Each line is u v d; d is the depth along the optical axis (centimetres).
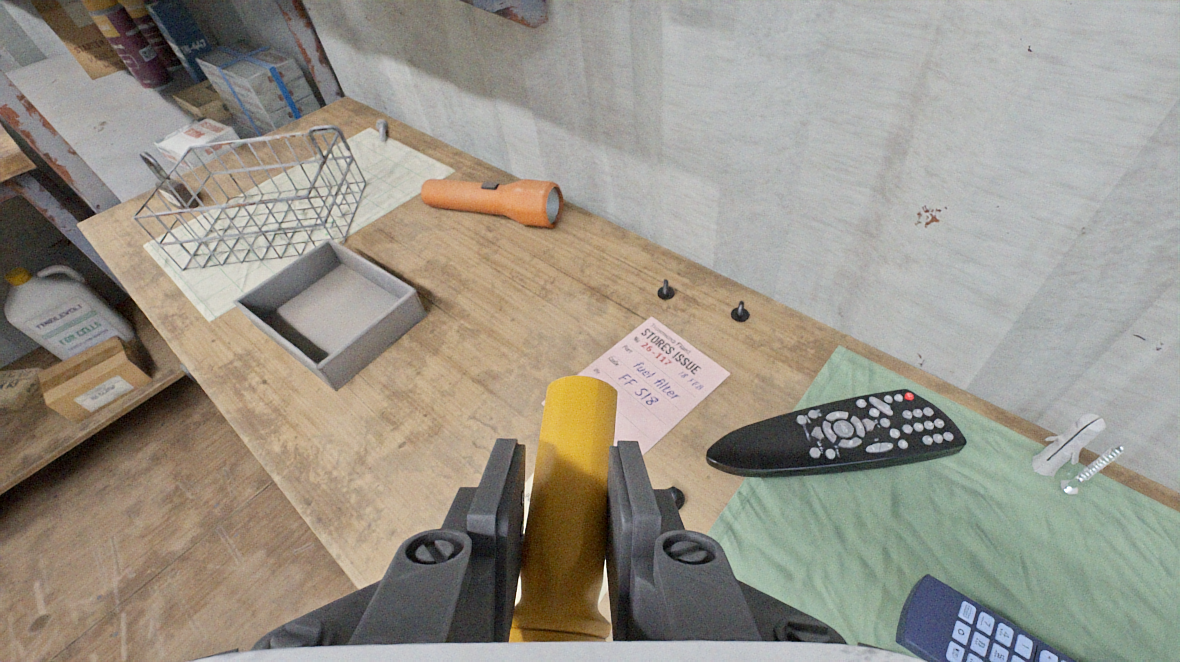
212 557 139.3
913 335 48.3
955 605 34.6
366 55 91.7
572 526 12.8
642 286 59.1
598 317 56.6
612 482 12.2
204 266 66.9
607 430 14.5
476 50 70.3
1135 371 41.0
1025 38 31.1
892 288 48.0
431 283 62.2
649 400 49.2
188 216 75.4
